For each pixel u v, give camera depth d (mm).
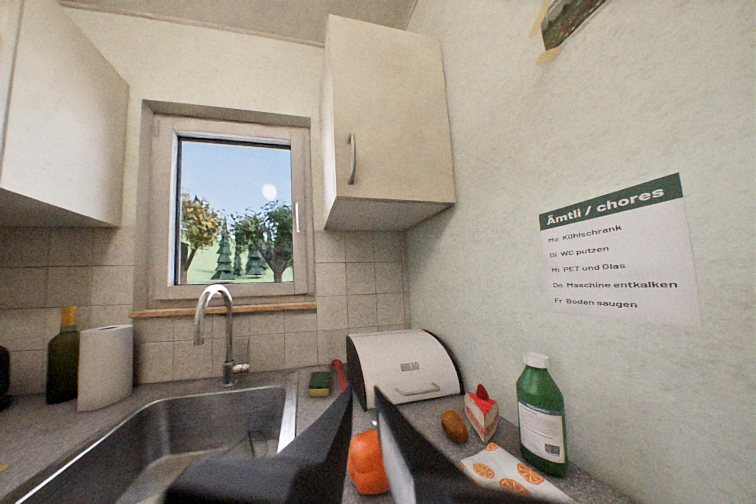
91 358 502
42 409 499
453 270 583
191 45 744
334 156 495
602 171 282
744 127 181
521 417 323
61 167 487
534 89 363
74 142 517
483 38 459
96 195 575
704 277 206
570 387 324
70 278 621
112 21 698
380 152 520
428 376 513
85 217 559
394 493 62
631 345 259
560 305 336
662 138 230
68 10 674
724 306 195
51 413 482
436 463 50
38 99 441
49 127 462
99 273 637
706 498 202
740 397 186
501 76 422
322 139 725
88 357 501
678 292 222
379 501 268
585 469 304
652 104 235
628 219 259
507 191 421
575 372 317
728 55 185
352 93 518
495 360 457
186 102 726
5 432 413
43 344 597
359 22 539
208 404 559
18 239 603
